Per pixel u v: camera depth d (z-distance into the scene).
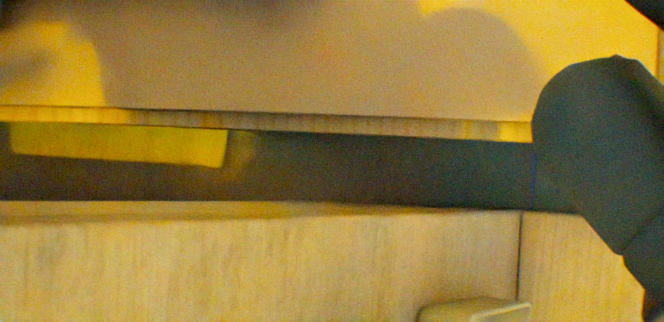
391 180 0.708
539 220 0.625
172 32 0.637
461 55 0.567
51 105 0.671
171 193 0.821
